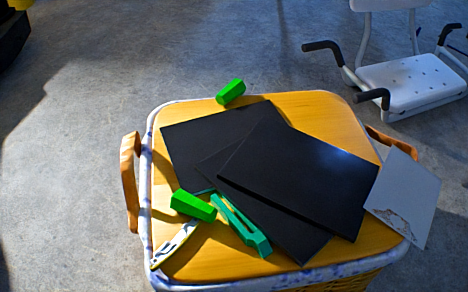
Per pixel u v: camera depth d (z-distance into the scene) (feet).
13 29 4.090
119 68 4.169
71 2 5.783
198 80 3.968
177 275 1.589
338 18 5.144
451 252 2.401
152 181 1.989
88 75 4.083
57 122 3.492
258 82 3.939
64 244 2.506
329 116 2.373
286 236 1.642
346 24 5.009
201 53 4.375
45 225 2.617
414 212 1.826
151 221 1.809
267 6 5.384
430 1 3.802
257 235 1.671
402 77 3.664
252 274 1.597
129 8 5.415
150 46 4.520
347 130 2.277
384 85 3.547
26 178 2.956
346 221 1.698
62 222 2.647
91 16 5.277
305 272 1.617
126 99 3.741
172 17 5.119
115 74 4.080
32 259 2.387
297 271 1.635
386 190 1.884
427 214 1.840
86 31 4.908
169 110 2.418
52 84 3.977
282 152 1.993
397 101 3.361
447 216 2.650
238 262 1.640
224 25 4.909
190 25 4.920
